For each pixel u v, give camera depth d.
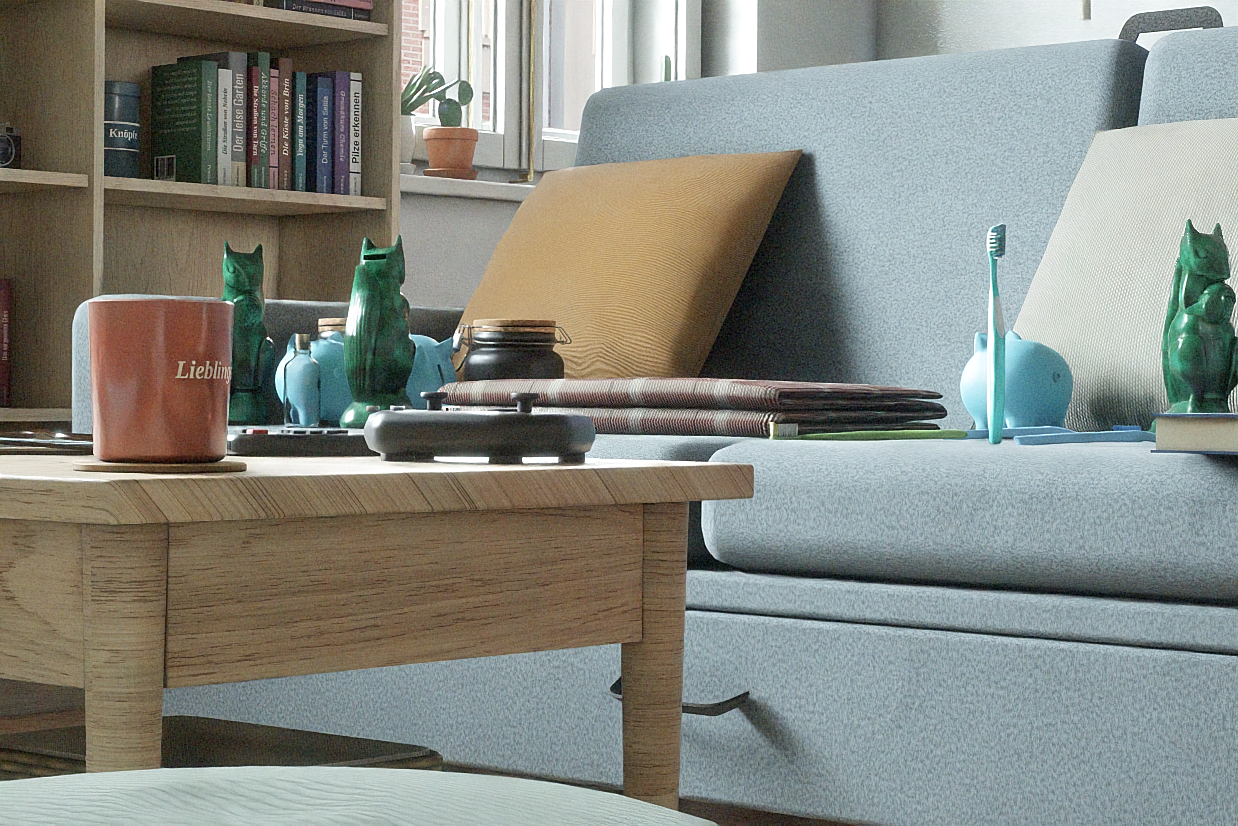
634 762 1.789
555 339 3.063
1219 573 2.044
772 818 2.954
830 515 2.297
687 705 2.367
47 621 1.492
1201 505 2.050
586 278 3.191
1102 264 2.692
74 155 3.889
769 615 2.366
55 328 3.922
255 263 2.987
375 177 4.310
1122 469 2.108
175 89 4.089
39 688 3.847
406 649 1.613
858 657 2.289
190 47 4.334
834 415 2.623
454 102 4.859
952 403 3.019
